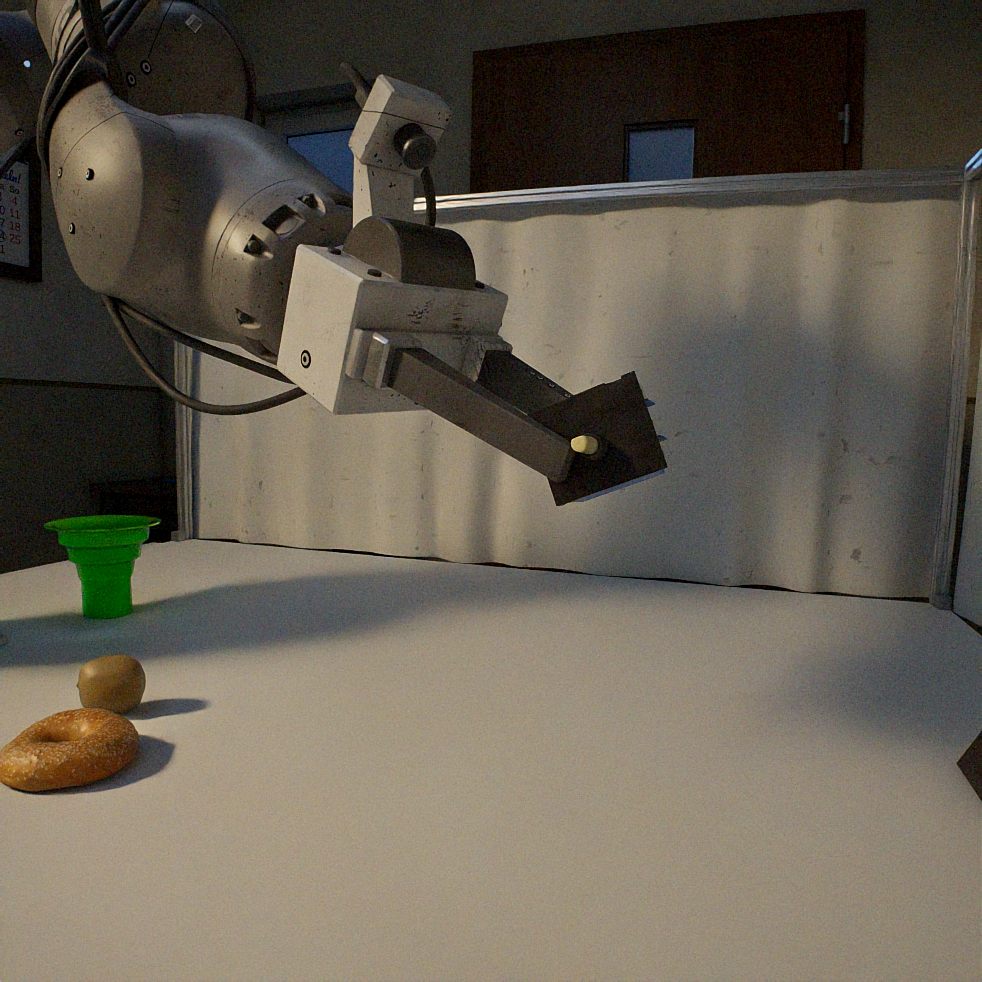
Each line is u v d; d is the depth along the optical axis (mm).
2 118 581
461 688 637
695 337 1062
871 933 327
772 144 1826
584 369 1120
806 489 1026
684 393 1075
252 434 1304
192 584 996
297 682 640
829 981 297
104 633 761
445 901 350
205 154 365
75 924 320
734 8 1840
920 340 966
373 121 306
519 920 337
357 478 1268
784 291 1021
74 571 1052
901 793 460
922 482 992
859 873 374
